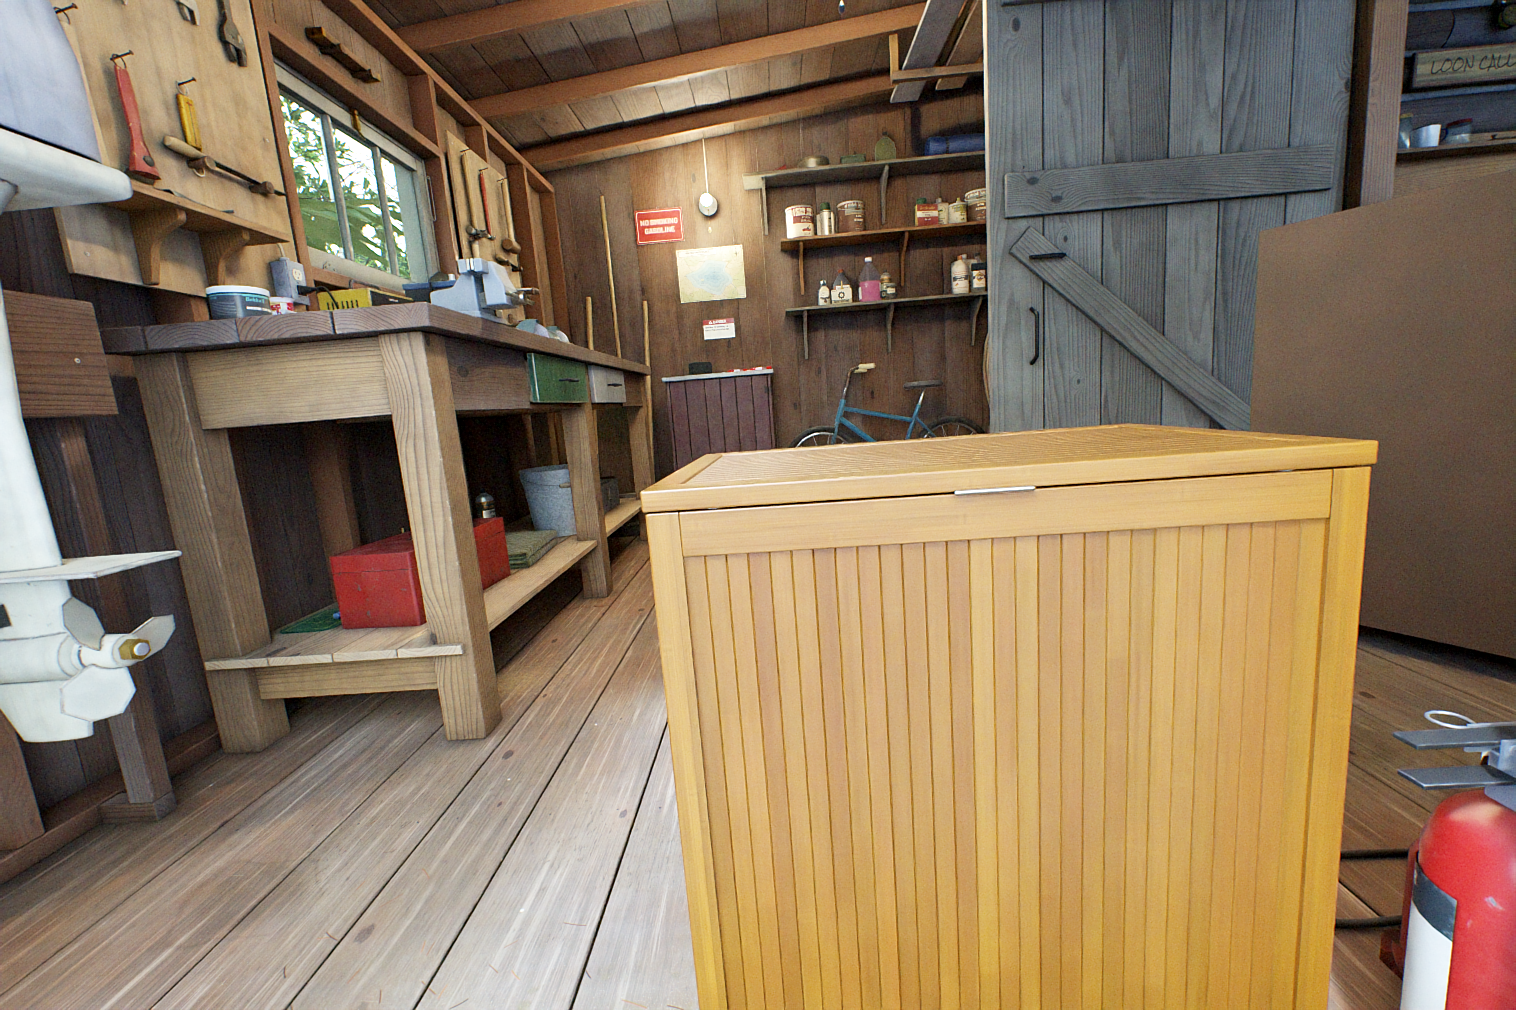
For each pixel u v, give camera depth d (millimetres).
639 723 1397
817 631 482
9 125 741
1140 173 1834
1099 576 461
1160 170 1831
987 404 4179
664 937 824
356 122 2170
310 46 2020
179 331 1220
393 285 2339
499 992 763
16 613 854
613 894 905
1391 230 1340
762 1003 541
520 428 3269
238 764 1356
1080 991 519
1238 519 444
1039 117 1837
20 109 753
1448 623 1344
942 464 504
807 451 736
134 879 1017
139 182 1323
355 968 814
